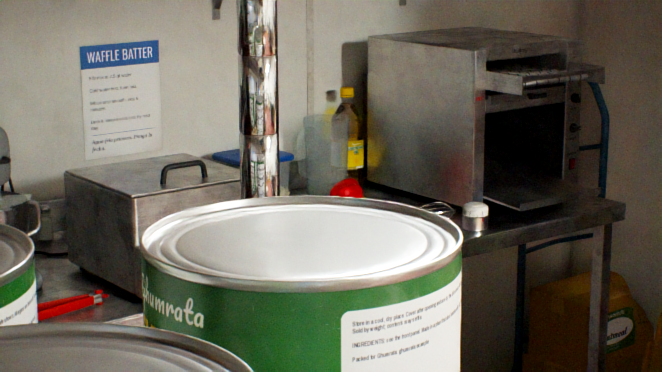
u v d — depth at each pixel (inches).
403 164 132.23
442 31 137.90
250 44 30.84
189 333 21.76
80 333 18.87
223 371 17.33
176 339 18.40
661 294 156.71
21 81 116.82
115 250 101.00
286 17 133.58
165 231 24.49
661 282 156.44
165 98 126.42
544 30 157.62
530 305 150.80
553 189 128.61
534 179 131.04
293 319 21.00
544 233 123.51
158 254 22.94
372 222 25.05
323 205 26.44
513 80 119.66
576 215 125.93
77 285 104.12
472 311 158.75
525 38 130.97
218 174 104.58
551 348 149.18
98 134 122.51
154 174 104.71
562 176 132.15
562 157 131.75
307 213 25.78
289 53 134.64
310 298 20.92
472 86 122.21
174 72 126.51
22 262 21.98
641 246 158.17
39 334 18.84
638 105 155.40
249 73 31.03
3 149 98.58
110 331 18.83
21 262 21.98
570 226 125.67
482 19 150.86
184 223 25.09
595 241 131.95
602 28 158.21
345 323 21.12
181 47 126.49
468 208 119.67
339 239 23.84
